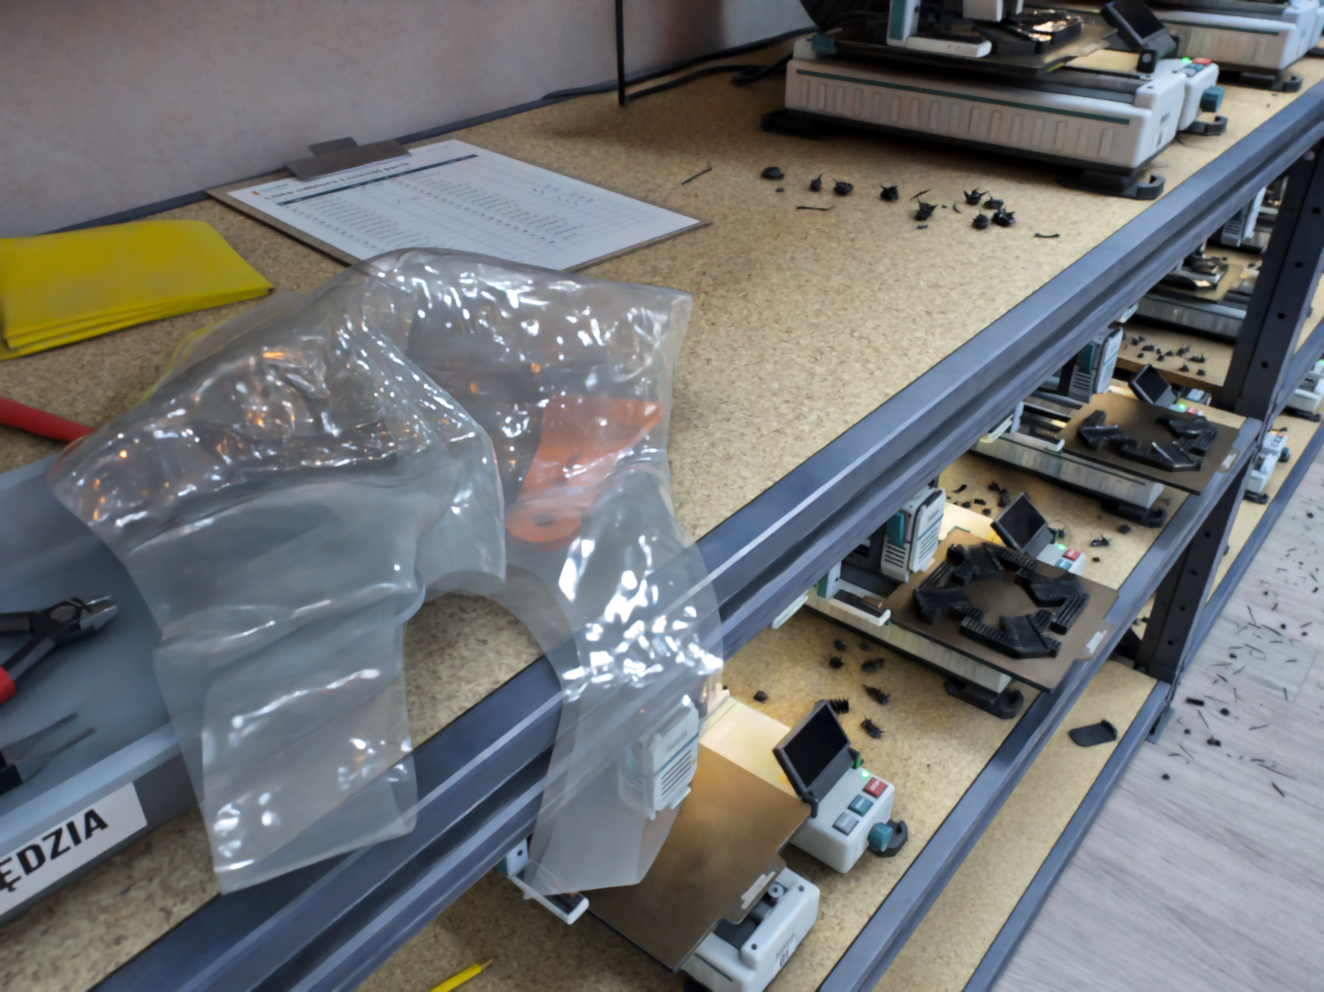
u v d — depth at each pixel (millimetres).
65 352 600
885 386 565
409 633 401
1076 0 1198
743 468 498
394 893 343
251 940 294
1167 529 1361
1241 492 1699
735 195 826
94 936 296
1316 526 2504
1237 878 1701
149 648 390
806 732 926
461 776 343
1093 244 737
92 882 311
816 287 675
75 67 782
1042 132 842
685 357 594
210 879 312
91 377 575
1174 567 1854
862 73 911
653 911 800
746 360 590
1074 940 1611
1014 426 1357
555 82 1150
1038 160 856
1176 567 1852
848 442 514
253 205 797
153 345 607
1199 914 1647
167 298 645
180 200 813
